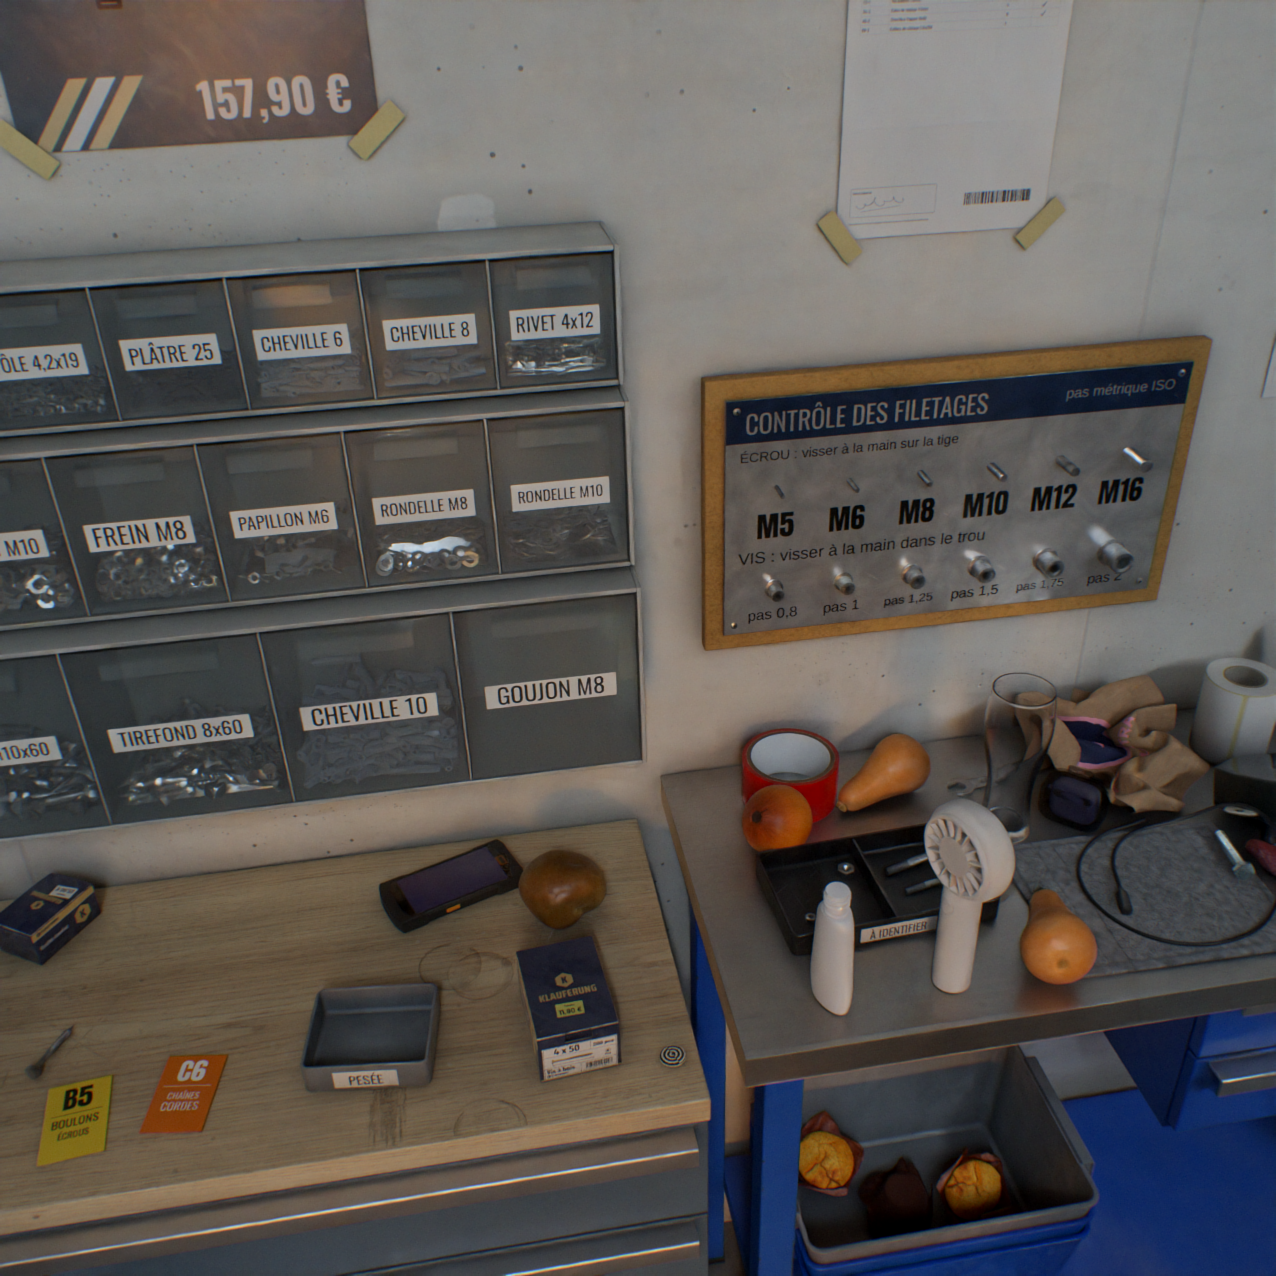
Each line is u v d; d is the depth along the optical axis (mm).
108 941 1349
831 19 1089
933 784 1447
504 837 1480
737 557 1313
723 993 1197
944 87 1133
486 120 1084
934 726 1516
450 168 1099
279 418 1089
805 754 1453
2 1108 1163
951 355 1270
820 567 1337
